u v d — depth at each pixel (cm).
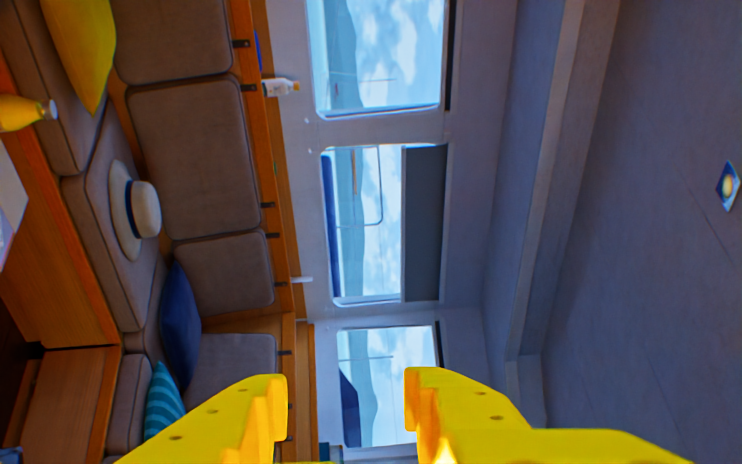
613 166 232.2
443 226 335.2
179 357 291.1
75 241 232.6
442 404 10.9
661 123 195.6
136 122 262.0
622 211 227.7
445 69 278.5
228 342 329.8
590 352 267.5
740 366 165.4
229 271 319.9
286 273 335.5
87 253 240.5
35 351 279.3
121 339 269.2
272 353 328.6
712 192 171.6
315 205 325.5
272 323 351.9
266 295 334.8
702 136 174.1
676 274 193.8
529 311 313.3
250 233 309.4
